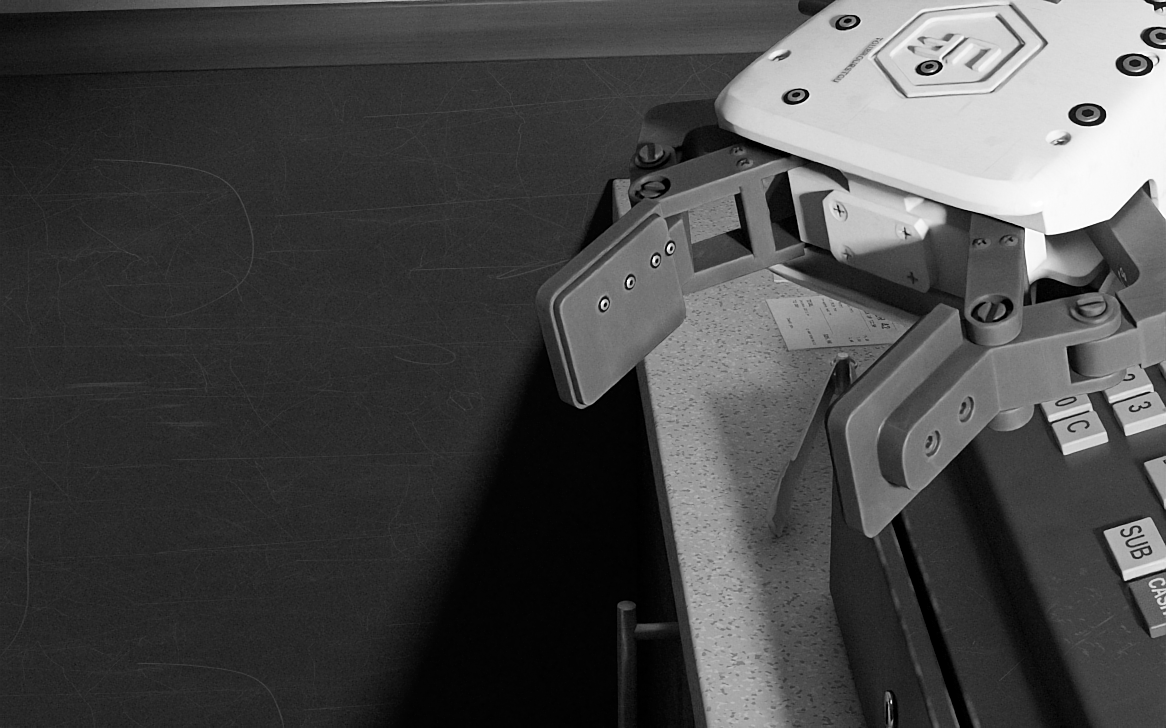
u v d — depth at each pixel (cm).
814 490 149.7
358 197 196.7
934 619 116.0
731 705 129.4
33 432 203.1
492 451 205.3
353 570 208.9
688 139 65.2
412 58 191.8
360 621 210.7
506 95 194.0
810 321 170.8
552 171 196.5
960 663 111.8
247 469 205.0
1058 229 56.7
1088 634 107.4
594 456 205.8
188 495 205.7
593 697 214.3
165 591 208.9
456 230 198.0
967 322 55.5
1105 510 115.2
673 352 167.1
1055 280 61.5
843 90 60.6
